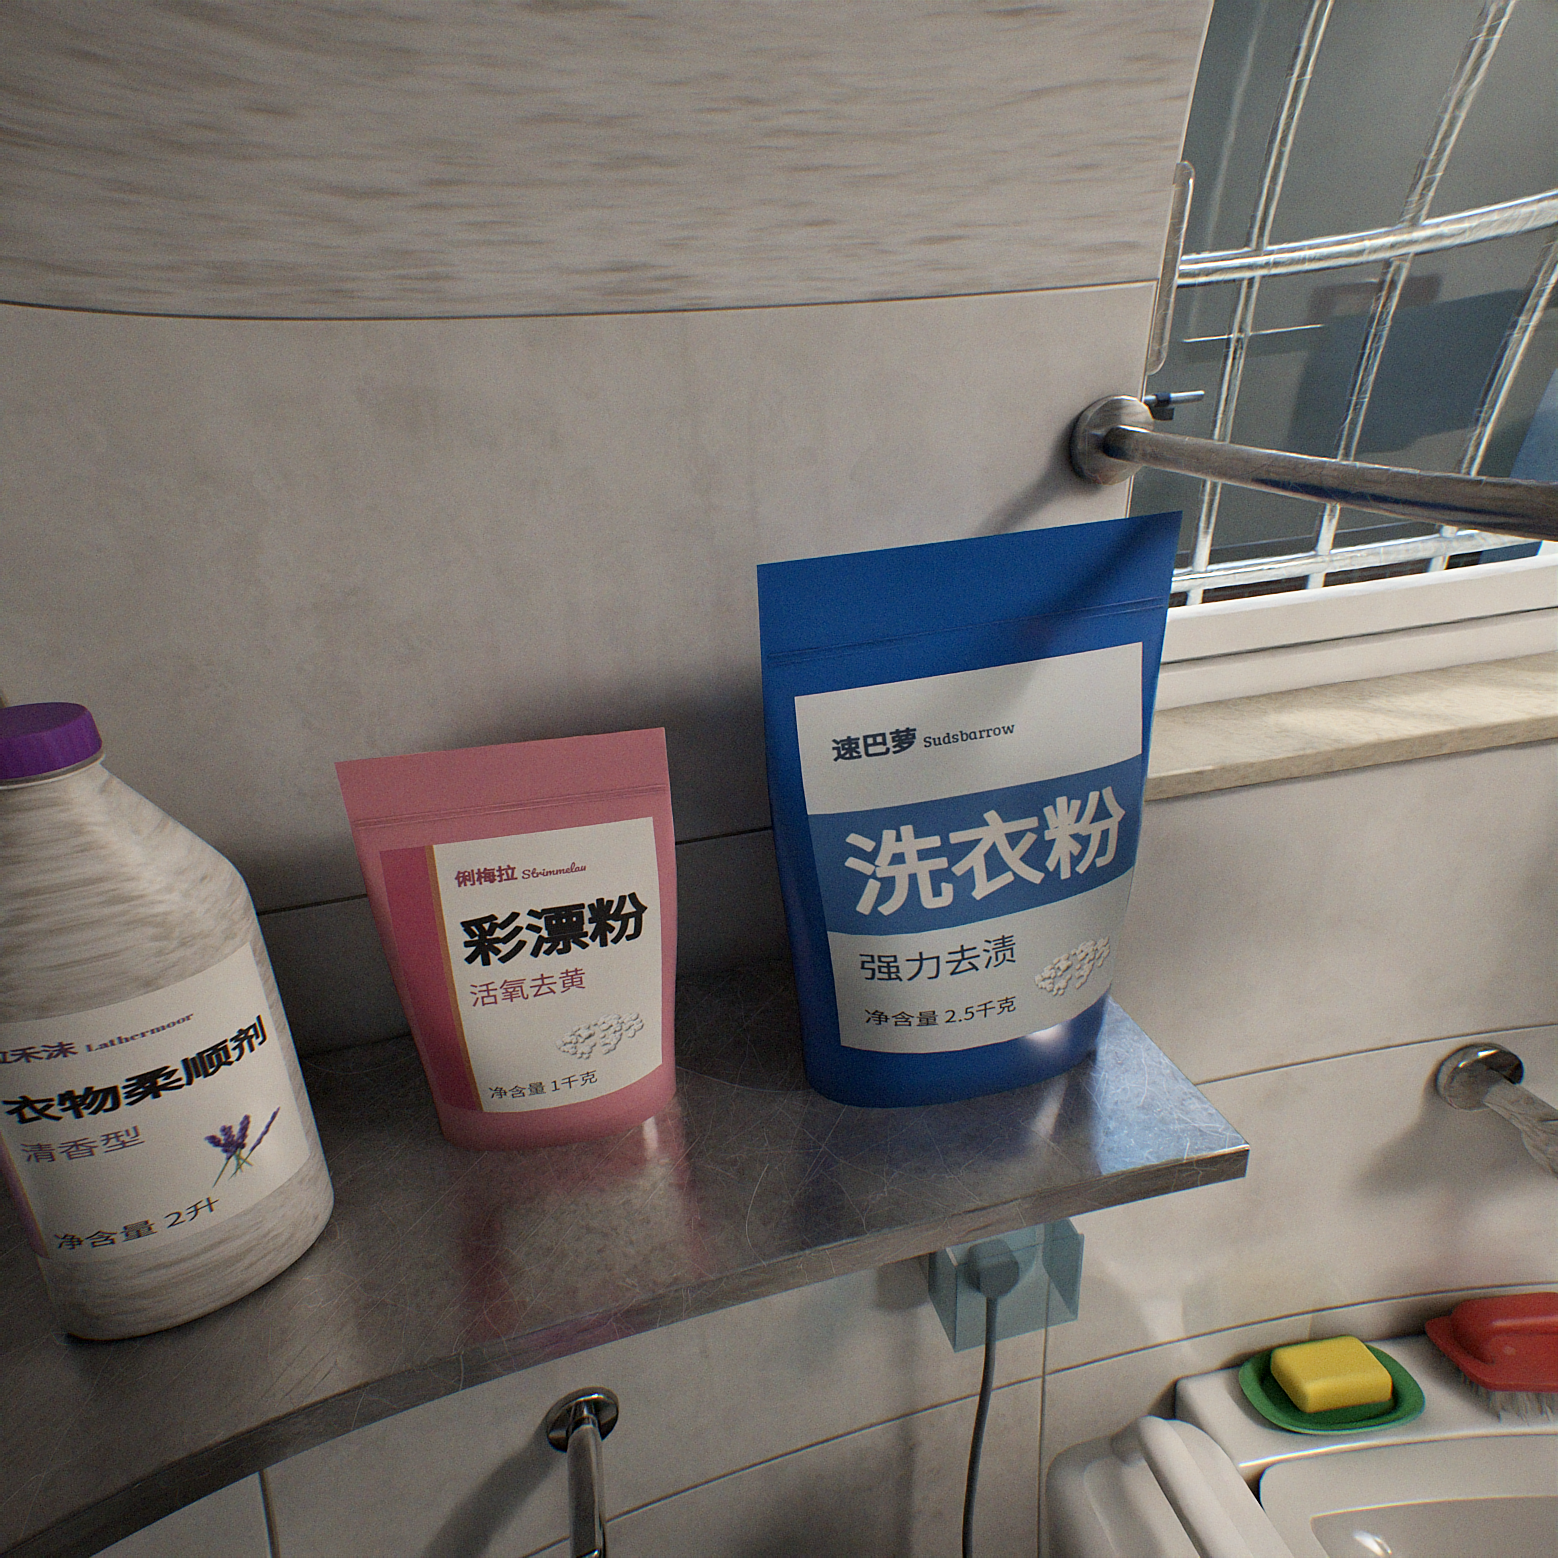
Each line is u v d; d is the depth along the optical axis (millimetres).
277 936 580
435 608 528
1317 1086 873
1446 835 788
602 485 525
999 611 489
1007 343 550
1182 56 521
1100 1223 876
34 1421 444
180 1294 455
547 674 557
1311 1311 994
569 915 498
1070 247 541
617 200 478
